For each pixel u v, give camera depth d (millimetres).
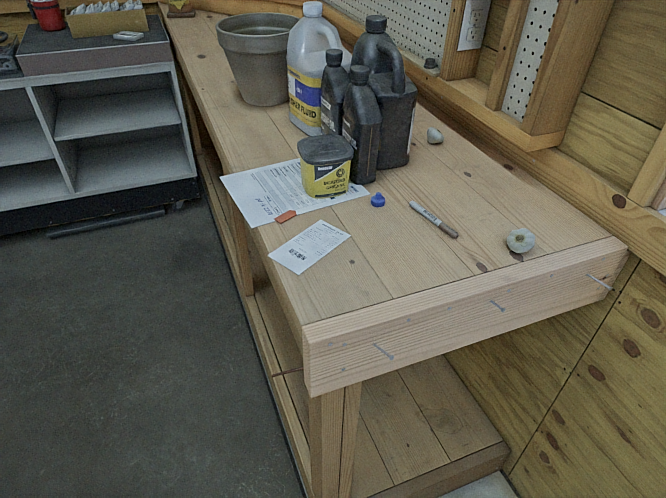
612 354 1005
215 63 1654
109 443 1600
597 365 1052
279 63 1265
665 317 869
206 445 1598
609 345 1007
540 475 1353
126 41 2018
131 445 1595
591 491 1166
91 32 2056
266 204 973
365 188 1029
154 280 2223
